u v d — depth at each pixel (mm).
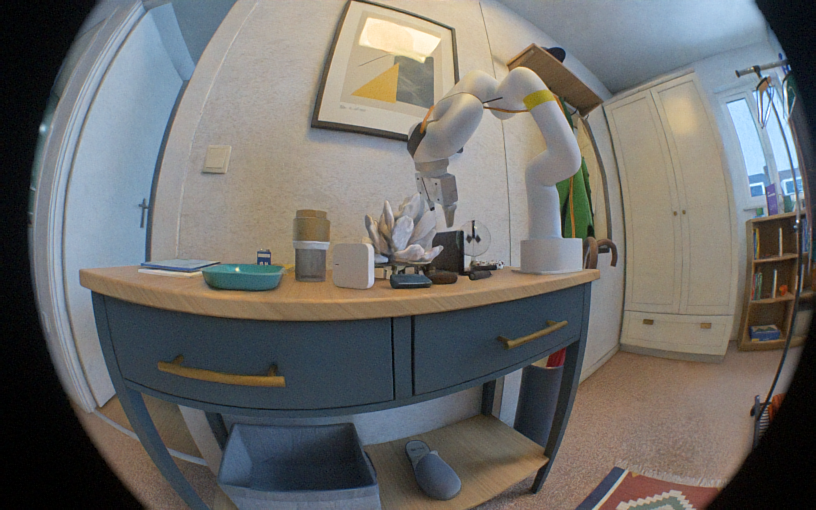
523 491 434
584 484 369
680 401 519
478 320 335
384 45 730
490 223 861
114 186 515
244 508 139
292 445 406
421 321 297
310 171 610
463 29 936
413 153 515
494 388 740
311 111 619
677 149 1026
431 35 830
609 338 1309
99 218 400
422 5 848
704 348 697
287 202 577
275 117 571
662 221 1176
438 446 561
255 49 534
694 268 912
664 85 1008
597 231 1031
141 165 759
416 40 793
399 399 274
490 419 691
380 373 266
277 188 567
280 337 221
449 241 623
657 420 503
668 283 1091
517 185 945
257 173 544
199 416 343
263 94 553
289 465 377
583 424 722
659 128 1135
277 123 573
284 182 577
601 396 896
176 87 931
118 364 90
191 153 450
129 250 682
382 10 740
